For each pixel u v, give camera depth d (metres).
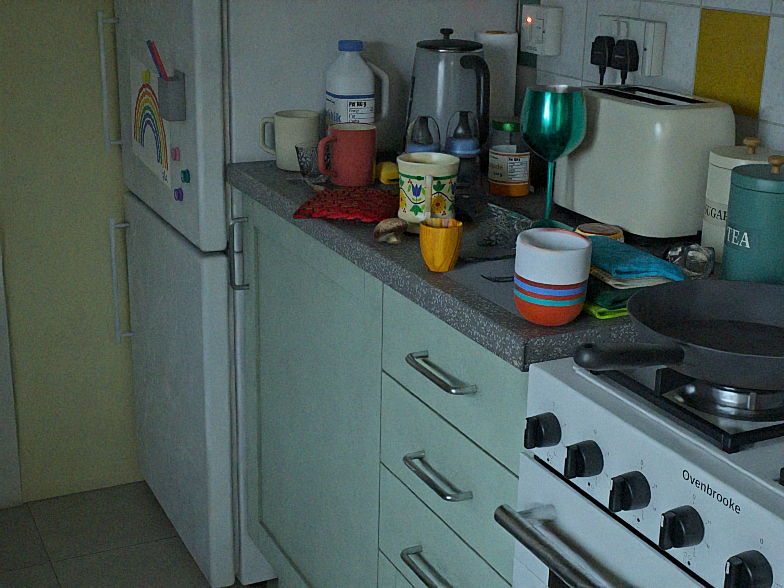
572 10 2.136
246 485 2.336
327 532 1.974
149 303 2.563
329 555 1.979
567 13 2.151
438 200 1.660
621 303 1.343
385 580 1.753
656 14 1.927
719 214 1.556
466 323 1.377
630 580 1.139
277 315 2.073
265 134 2.144
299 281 1.955
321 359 1.906
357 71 2.073
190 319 2.277
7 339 2.648
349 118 2.089
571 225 1.723
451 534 1.536
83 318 2.728
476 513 1.466
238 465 2.325
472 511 1.475
